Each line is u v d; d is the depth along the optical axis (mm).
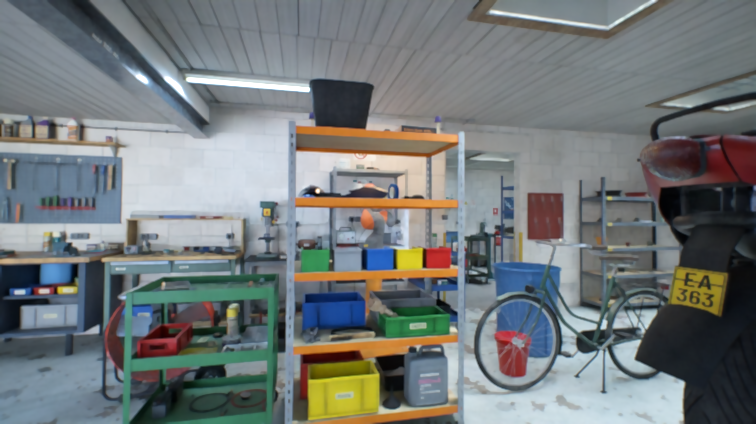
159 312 2465
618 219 4954
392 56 2757
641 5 2094
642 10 2110
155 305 2561
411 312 2316
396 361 2628
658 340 757
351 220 4314
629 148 5310
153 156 3911
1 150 3615
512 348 2770
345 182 4368
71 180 3721
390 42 2534
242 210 4102
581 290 5043
